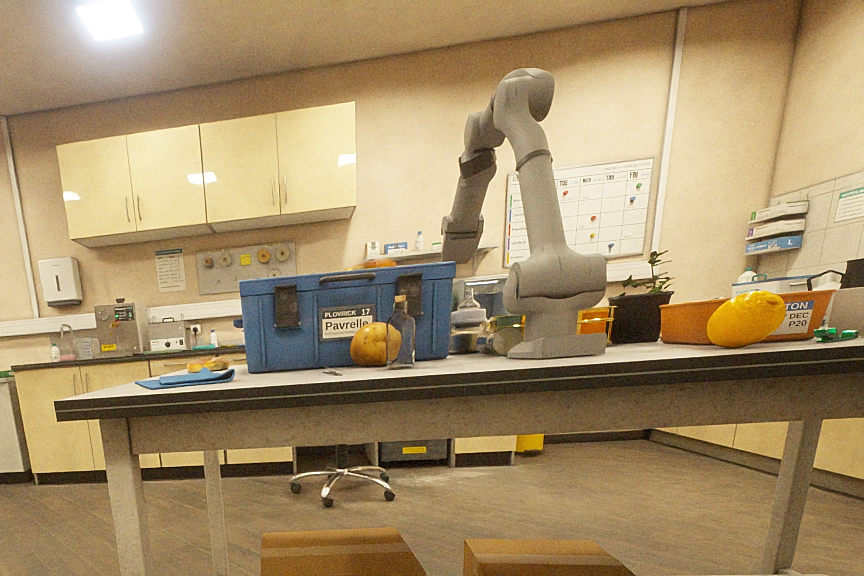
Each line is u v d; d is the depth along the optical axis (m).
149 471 3.606
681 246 3.302
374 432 0.647
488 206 3.386
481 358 0.807
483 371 0.567
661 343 0.819
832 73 2.774
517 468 3.148
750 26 2.976
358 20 2.857
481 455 3.276
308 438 0.660
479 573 1.038
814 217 2.898
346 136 3.110
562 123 3.215
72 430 3.538
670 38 3.038
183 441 0.683
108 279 3.835
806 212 2.934
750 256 3.266
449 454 3.328
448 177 3.373
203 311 3.746
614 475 2.854
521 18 2.961
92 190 3.383
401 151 3.370
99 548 2.382
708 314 0.675
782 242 2.986
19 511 3.088
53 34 2.764
